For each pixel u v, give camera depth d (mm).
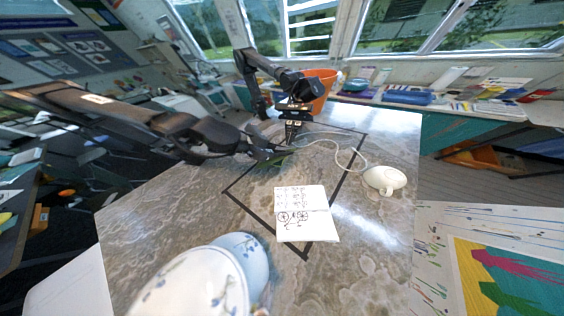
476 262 323
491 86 898
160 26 2354
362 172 434
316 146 554
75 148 2263
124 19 2809
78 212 1289
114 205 442
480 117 804
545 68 784
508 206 339
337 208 357
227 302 147
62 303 523
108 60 3006
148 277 291
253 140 247
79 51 2680
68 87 209
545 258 257
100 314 492
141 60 3400
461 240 370
